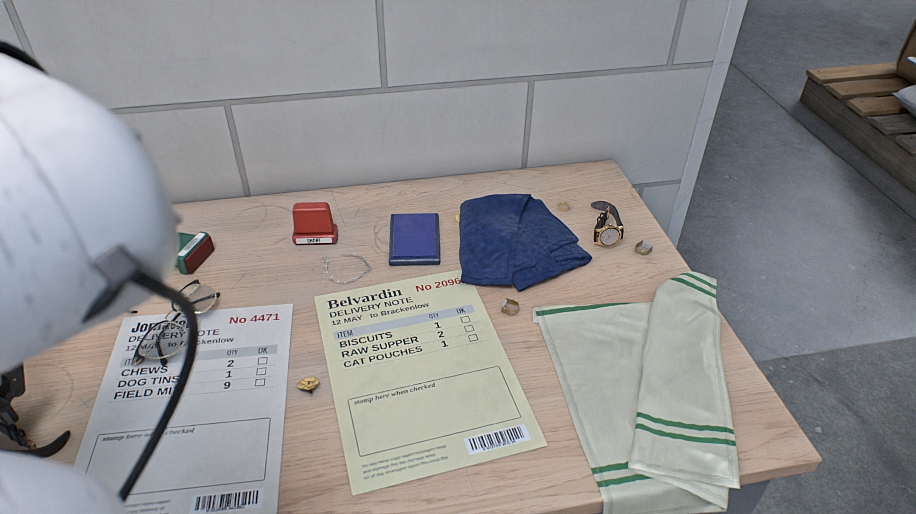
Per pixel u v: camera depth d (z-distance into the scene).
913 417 1.662
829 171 2.500
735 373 0.803
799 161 2.550
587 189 1.089
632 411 0.757
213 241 0.975
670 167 1.201
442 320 0.860
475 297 0.893
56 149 0.213
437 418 0.746
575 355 0.819
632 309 0.873
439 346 0.827
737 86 3.018
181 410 0.749
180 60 0.908
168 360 0.803
